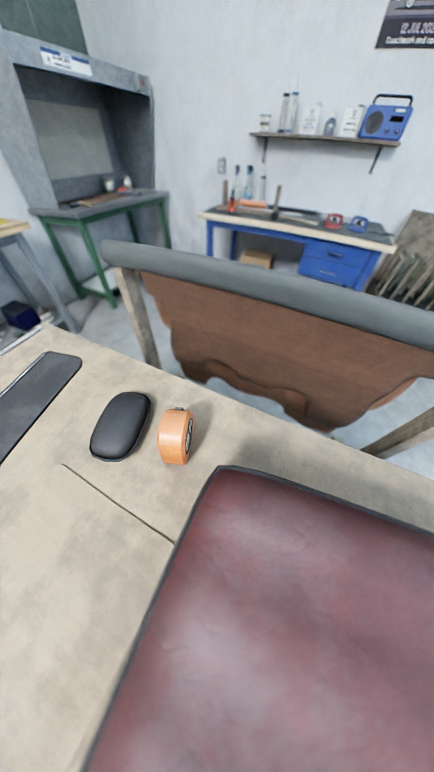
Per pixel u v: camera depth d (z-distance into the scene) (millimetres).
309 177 1558
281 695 102
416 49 934
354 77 1102
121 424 308
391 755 86
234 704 104
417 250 1518
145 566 224
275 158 1561
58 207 1398
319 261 1422
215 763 89
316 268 1465
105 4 1251
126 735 97
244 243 2183
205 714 103
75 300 2198
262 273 474
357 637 118
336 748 90
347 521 166
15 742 141
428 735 89
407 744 88
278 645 114
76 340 479
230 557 154
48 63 951
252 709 102
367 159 1340
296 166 1543
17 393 370
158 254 553
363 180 1430
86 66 1093
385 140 1143
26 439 319
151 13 1215
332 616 127
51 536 237
